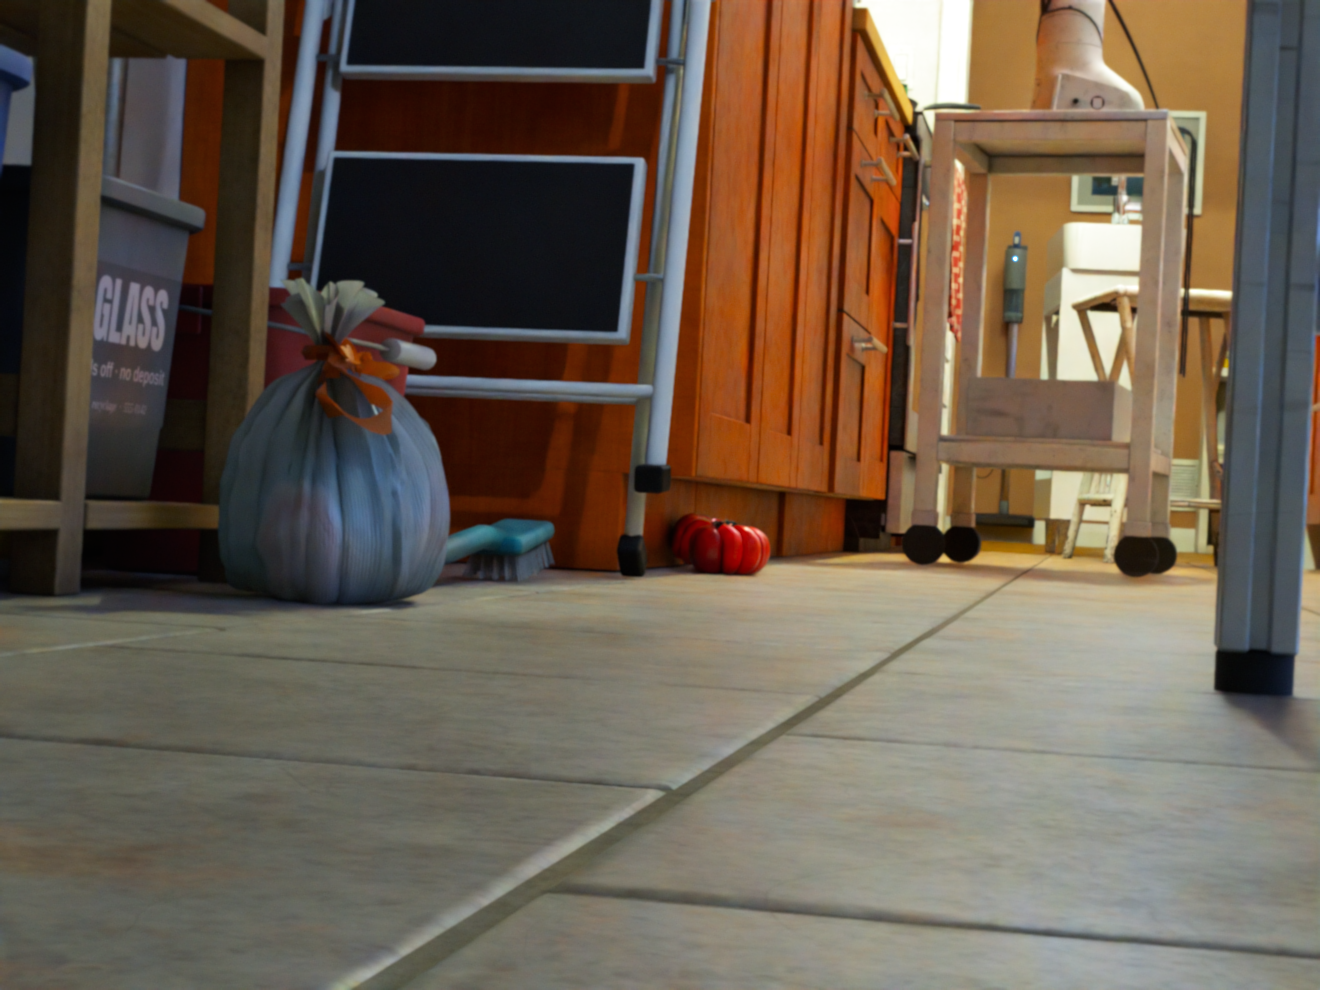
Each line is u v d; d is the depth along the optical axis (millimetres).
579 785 606
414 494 1515
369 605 1487
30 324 1400
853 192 3702
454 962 369
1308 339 1080
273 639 1109
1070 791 650
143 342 1591
